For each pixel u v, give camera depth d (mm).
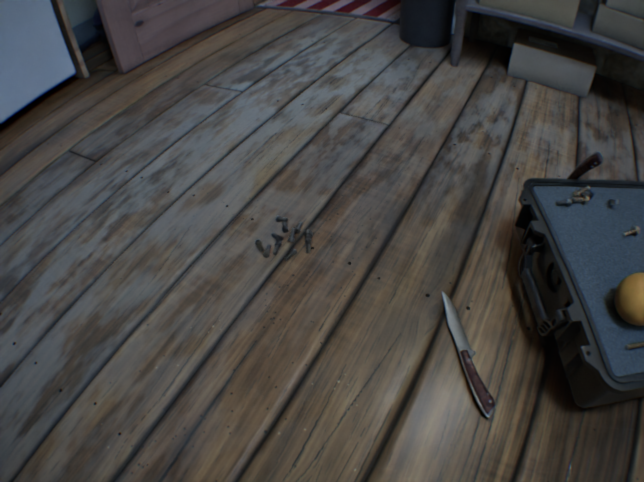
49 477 464
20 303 676
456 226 764
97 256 749
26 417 524
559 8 959
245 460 498
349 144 953
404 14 1319
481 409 516
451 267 698
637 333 440
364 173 876
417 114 1039
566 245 545
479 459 481
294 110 1073
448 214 786
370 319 638
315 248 740
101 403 548
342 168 891
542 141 953
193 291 686
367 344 609
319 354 604
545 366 567
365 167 890
